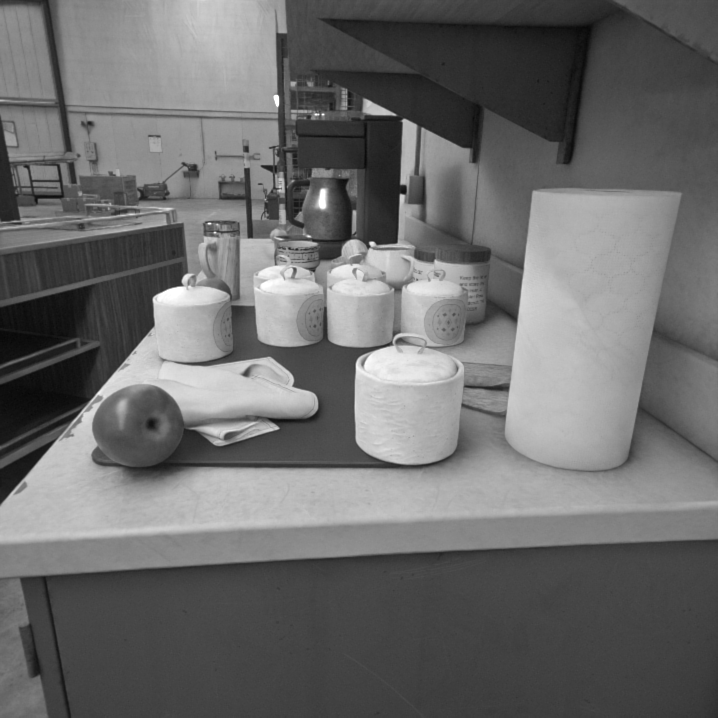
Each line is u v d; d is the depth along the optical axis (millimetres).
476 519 429
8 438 2108
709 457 519
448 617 471
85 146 16369
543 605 477
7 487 2116
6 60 15646
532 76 775
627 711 528
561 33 761
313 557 425
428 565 451
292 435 535
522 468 493
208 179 17119
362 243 1394
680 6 369
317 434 538
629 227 422
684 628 501
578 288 444
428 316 797
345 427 553
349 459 494
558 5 657
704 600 493
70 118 16222
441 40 749
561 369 469
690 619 498
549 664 500
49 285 2057
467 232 1301
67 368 2450
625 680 515
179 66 16118
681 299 586
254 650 461
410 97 1174
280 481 466
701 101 556
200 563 416
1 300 1886
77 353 2242
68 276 2133
